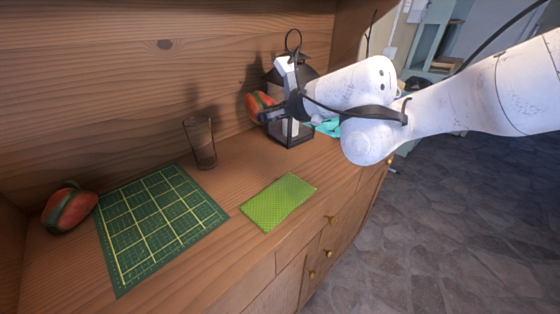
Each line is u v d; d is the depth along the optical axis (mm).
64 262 357
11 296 298
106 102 448
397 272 1174
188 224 420
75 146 443
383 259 1238
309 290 892
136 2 413
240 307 414
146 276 335
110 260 357
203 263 356
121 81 451
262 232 408
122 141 503
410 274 1165
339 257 1111
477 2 1933
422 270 1183
